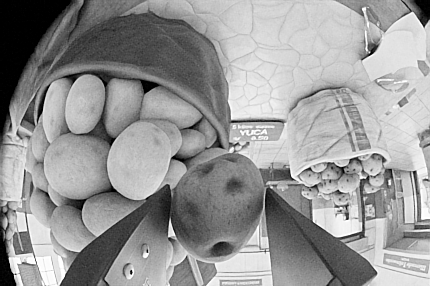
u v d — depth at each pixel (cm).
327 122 32.4
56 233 5.4
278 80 34.9
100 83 7.3
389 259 264.5
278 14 15.1
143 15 8.8
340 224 605.6
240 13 15.5
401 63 12.4
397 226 309.3
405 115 102.1
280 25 17.9
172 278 36.1
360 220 380.5
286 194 382.2
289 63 28.5
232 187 7.5
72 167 7.2
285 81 35.1
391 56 12.9
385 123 139.6
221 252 7.8
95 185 10.3
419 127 105.9
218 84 21.8
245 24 18.3
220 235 6.9
